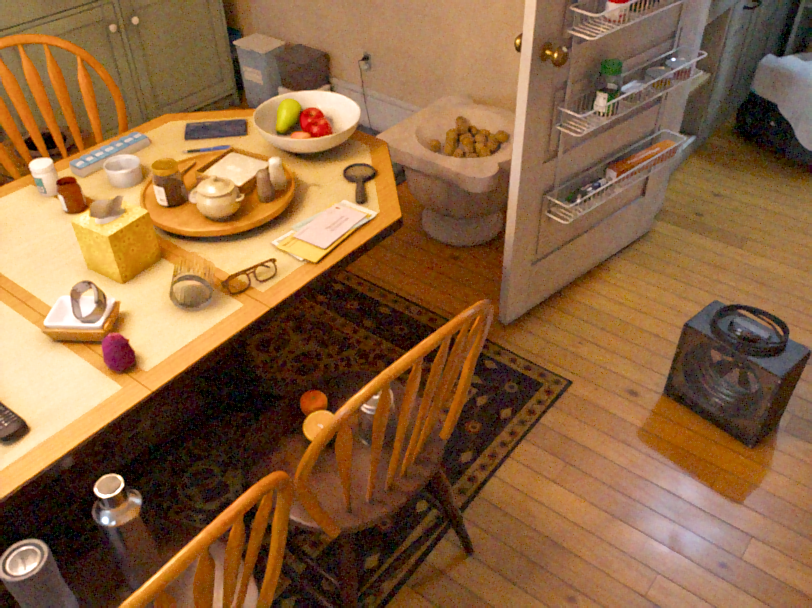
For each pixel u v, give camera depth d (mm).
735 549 2008
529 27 2009
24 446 1330
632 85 2410
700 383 2291
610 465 2215
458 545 2020
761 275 2883
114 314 1548
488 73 3217
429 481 1807
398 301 2776
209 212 1753
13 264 1728
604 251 2905
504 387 2445
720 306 2285
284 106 2108
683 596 1909
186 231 1755
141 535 1364
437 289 2836
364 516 1578
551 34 2062
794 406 2384
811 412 2365
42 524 1868
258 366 2527
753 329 2167
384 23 3426
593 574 1955
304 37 3786
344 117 2157
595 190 2481
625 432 2308
